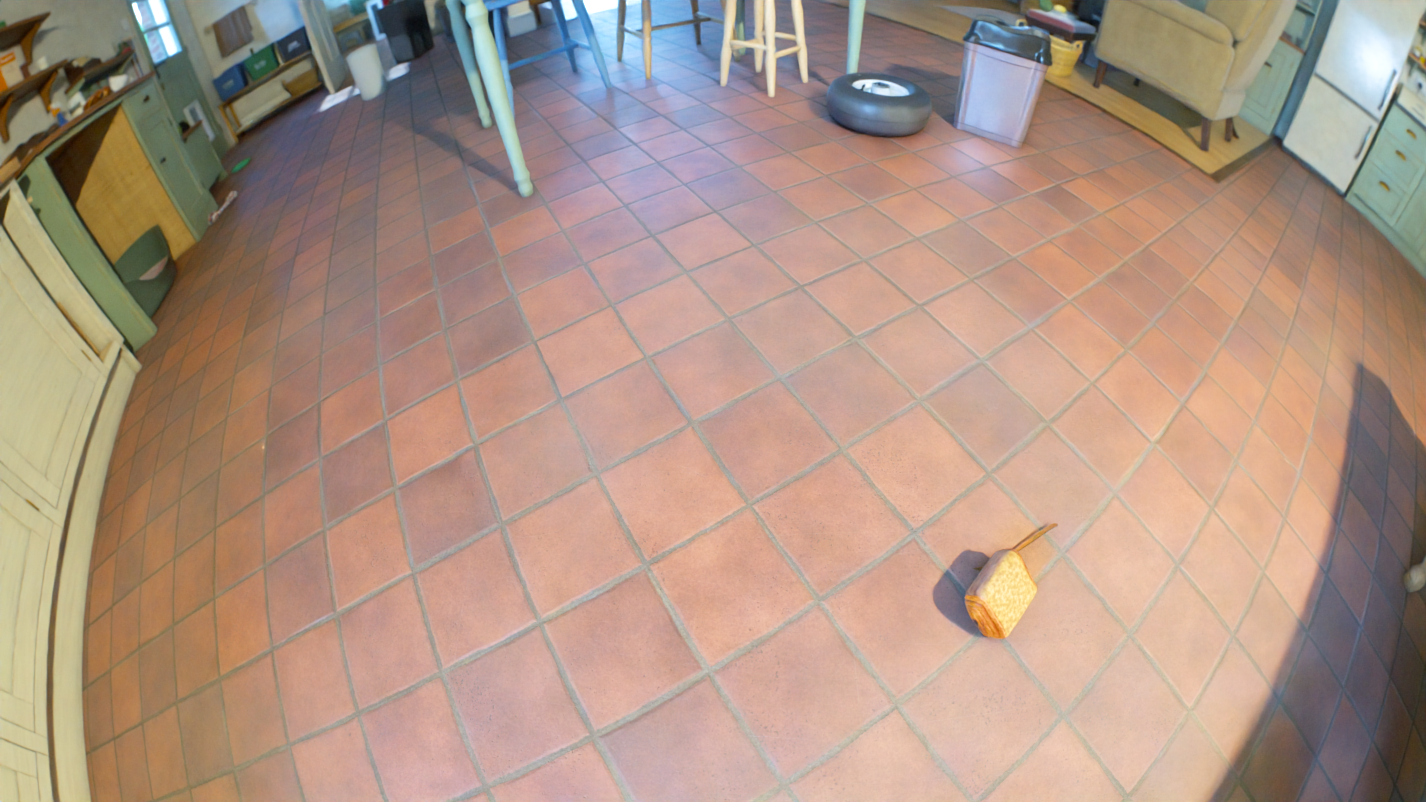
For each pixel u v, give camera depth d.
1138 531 0.634
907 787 0.468
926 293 0.937
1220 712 0.452
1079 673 0.525
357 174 1.479
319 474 0.715
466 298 0.967
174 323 1.059
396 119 1.831
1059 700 0.509
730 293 0.940
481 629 0.581
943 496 0.688
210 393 0.846
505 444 0.752
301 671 0.513
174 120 1.659
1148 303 0.941
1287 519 0.610
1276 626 0.504
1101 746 0.464
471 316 0.932
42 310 0.453
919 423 0.762
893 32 2.266
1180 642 0.525
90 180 0.811
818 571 0.632
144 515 0.632
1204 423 0.745
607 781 0.478
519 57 2.211
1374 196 1.544
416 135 1.631
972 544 0.644
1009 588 0.547
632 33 1.697
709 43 2.053
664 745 0.507
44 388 0.457
